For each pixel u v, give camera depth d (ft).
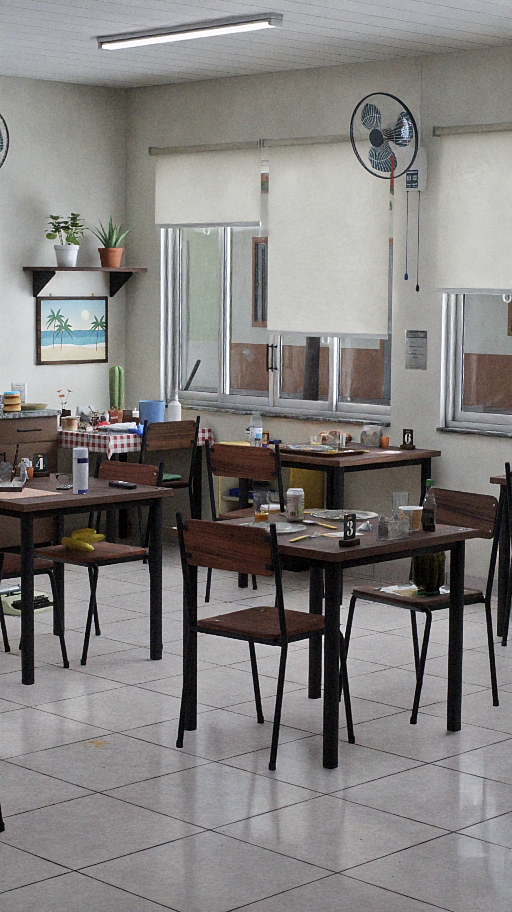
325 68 31.479
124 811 17.453
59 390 34.133
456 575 20.442
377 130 29.130
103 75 33.161
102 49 28.049
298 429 32.632
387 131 29.269
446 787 18.371
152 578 24.307
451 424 30.161
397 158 29.540
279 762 19.274
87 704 21.835
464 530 20.359
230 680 23.208
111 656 24.627
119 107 35.372
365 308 31.021
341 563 18.907
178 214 34.361
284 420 32.878
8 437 32.237
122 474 25.394
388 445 30.404
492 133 28.739
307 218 31.874
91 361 35.328
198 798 17.911
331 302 31.600
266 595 29.501
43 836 16.650
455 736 20.438
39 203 34.125
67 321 34.793
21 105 33.613
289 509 20.923
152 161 35.010
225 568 19.262
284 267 32.384
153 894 15.102
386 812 17.489
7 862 15.900
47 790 18.149
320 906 14.844
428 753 19.691
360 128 30.984
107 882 15.393
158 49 29.352
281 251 32.410
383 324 30.746
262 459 27.965
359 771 18.945
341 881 15.467
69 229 33.829
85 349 35.187
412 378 30.546
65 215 34.613
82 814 17.344
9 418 32.239
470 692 22.638
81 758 19.371
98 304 35.331
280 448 29.409
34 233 34.100
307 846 16.418
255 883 15.398
